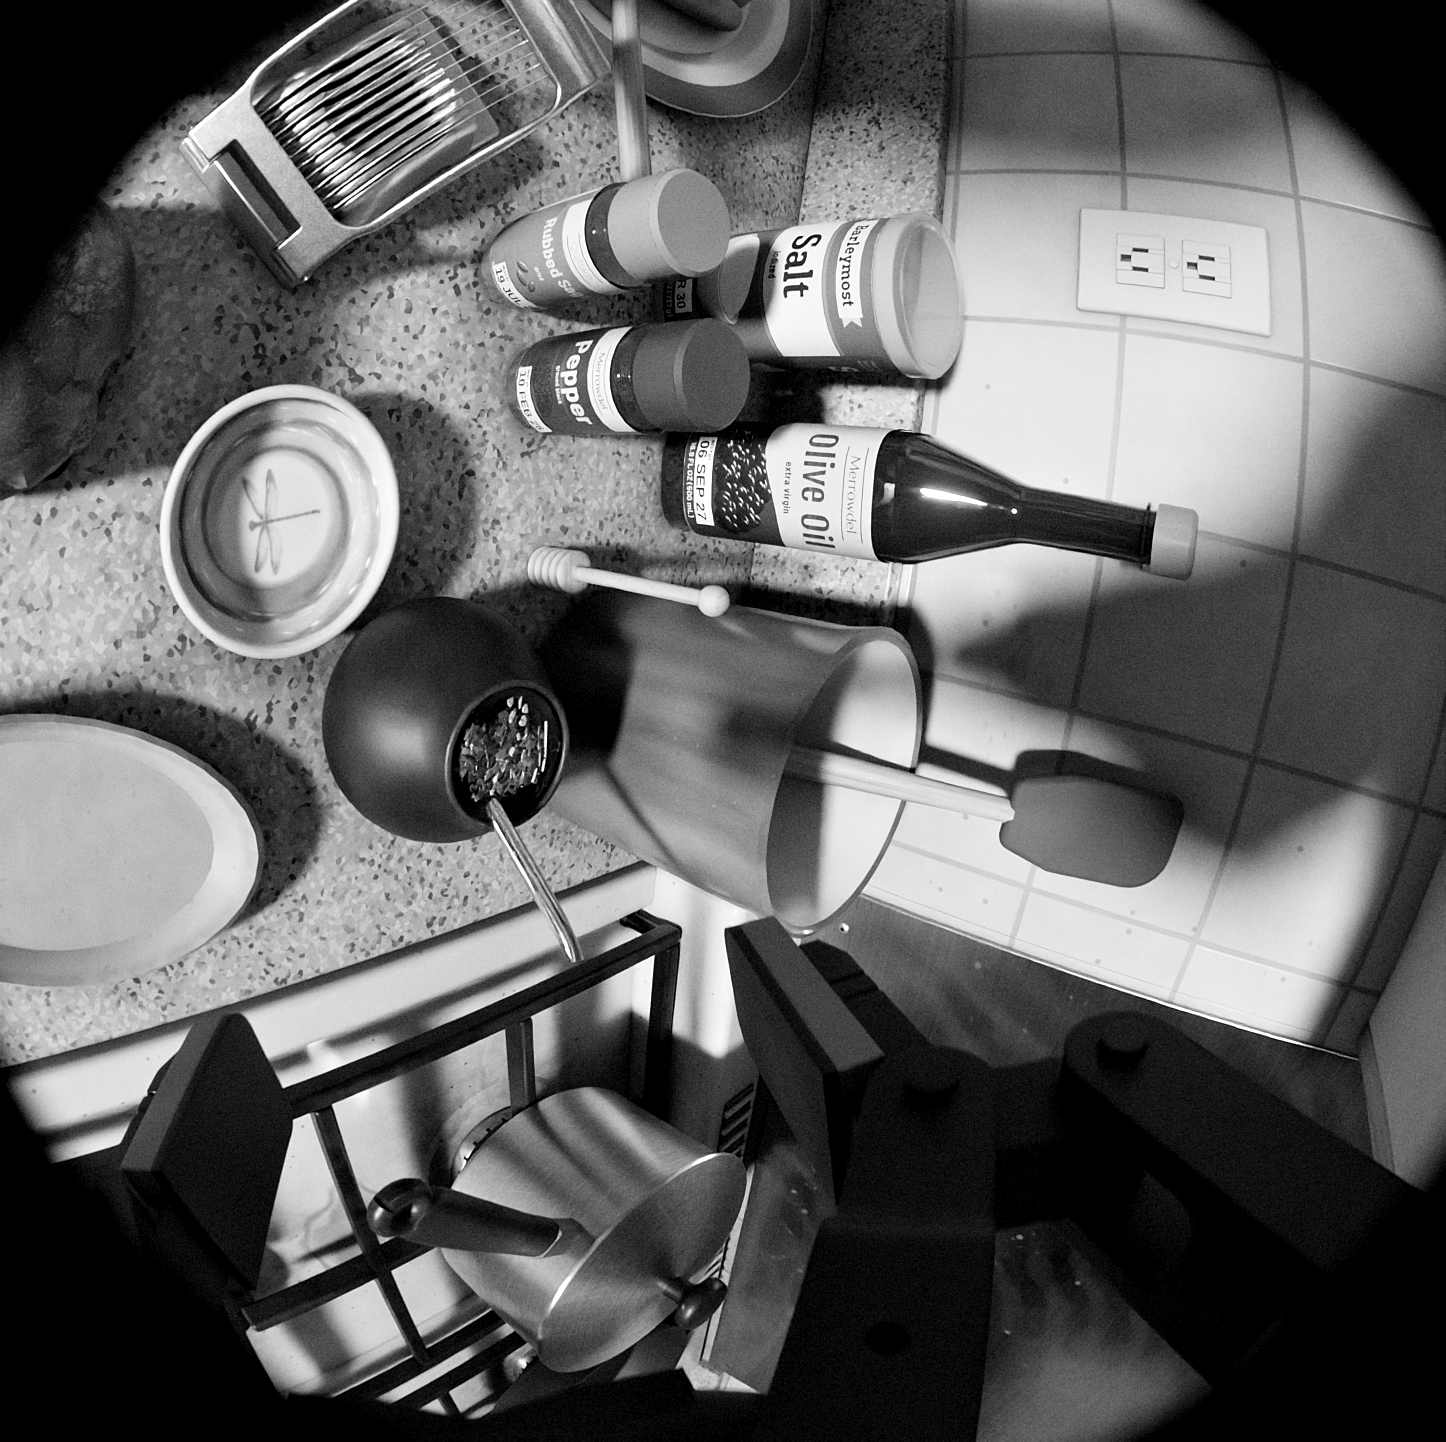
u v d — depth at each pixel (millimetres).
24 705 156
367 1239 281
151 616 195
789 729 267
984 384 387
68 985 165
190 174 147
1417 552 256
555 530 345
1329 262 252
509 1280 286
